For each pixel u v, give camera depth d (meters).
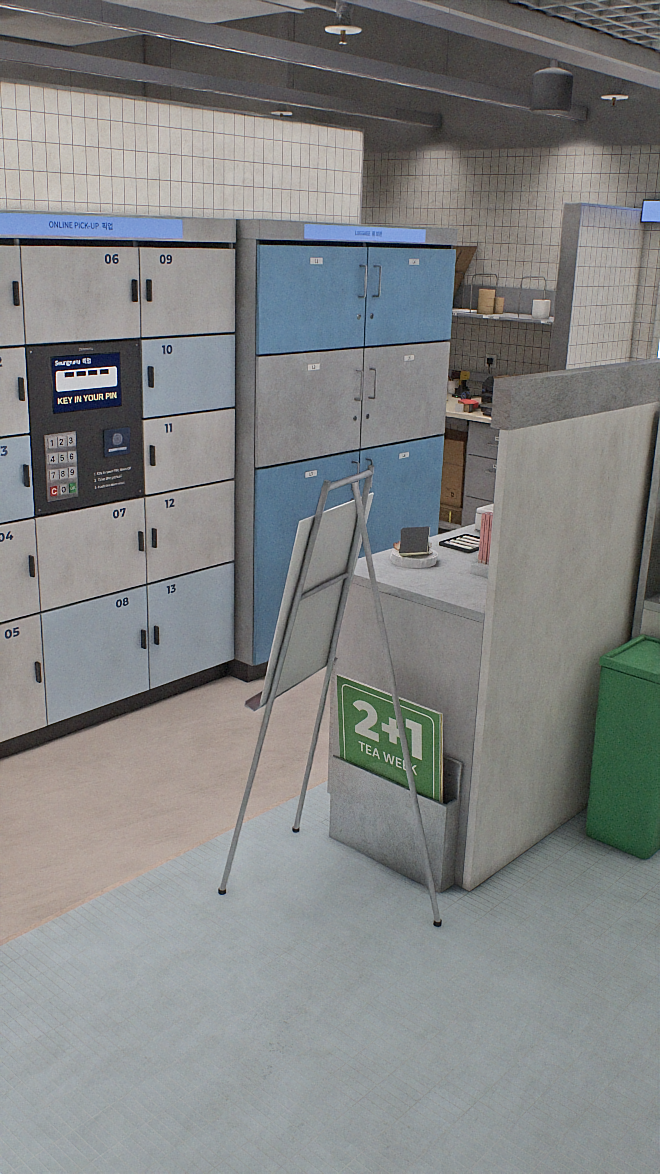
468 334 7.116
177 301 3.999
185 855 3.378
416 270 4.820
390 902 3.173
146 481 4.091
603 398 3.137
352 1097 2.441
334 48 7.344
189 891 3.193
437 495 5.358
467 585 3.208
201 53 8.203
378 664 3.291
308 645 3.062
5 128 3.850
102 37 6.557
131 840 3.451
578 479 3.138
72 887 3.191
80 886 3.198
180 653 4.443
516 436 2.826
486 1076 2.515
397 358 4.866
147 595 4.235
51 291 3.592
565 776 3.557
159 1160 2.253
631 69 3.475
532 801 3.414
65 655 3.999
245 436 4.364
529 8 2.960
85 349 3.748
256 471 4.369
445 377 5.175
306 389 4.466
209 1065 2.522
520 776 3.309
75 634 4.011
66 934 2.976
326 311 4.445
